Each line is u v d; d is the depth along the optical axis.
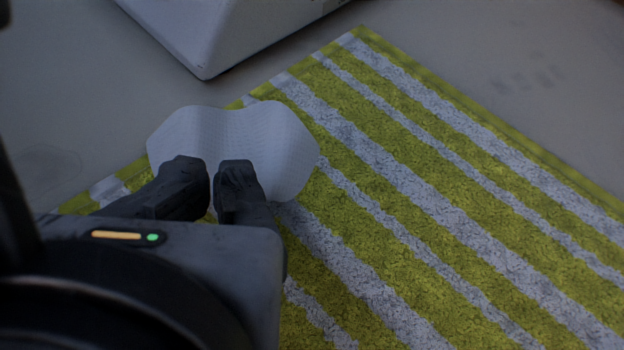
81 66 0.271
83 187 0.224
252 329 0.088
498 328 0.197
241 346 0.078
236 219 0.146
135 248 0.084
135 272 0.069
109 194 0.218
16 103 0.251
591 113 0.288
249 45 0.266
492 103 0.285
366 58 0.294
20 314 0.059
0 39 0.278
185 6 0.247
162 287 0.070
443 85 0.285
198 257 0.090
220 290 0.085
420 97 0.277
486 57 0.311
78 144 0.238
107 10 0.304
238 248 0.094
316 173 0.236
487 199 0.237
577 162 0.263
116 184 0.222
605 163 0.264
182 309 0.069
